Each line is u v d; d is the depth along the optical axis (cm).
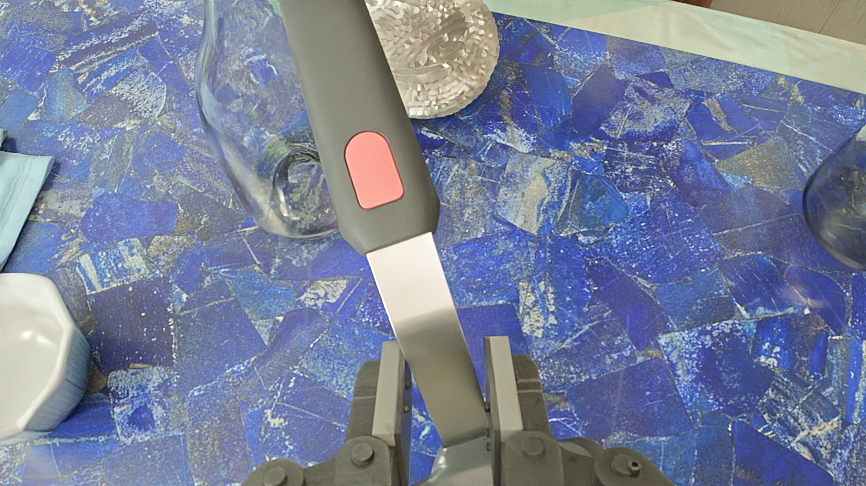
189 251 36.5
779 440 30.1
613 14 44.5
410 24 34.6
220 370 33.1
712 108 40.0
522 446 13.0
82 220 37.9
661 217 36.4
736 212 36.3
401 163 15.8
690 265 34.8
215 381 32.8
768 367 31.9
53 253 36.8
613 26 44.0
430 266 16.0
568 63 42.2
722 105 40.1
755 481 29.3
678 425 30.8
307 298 34.8
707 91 40.7
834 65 41.7
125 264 36.3
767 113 39.7
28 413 27.1
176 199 38.3
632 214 36.5
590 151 38.7
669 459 30.0
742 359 32.2
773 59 42.1
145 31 45.5
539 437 13.4
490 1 45.6
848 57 42.0
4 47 45.6
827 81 41.0
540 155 38.7
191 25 45.5
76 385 29.9
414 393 32.1
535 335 33.3
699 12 44.4
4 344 32.5
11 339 32.6
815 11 81.6
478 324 33.7
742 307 33.5
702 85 41.0
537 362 32.6
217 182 38.7
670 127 39.4
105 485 30.4
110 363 33.4
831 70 41.5
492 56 37.2
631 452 12.8
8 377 31.9
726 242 35.4
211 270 35.9
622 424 30.9
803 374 31.6
